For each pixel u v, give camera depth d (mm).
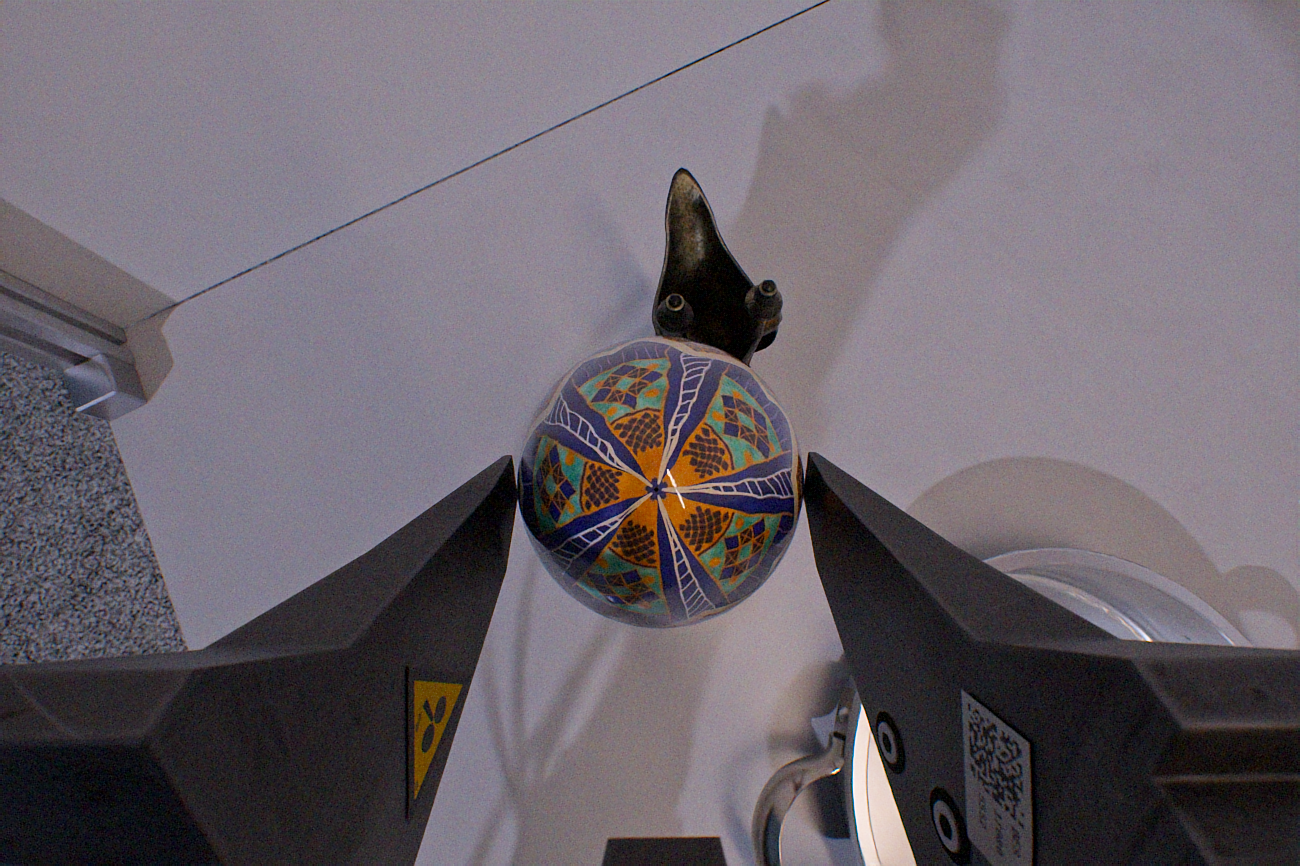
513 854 364
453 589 97
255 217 413
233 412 425
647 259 454
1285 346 441
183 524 407
